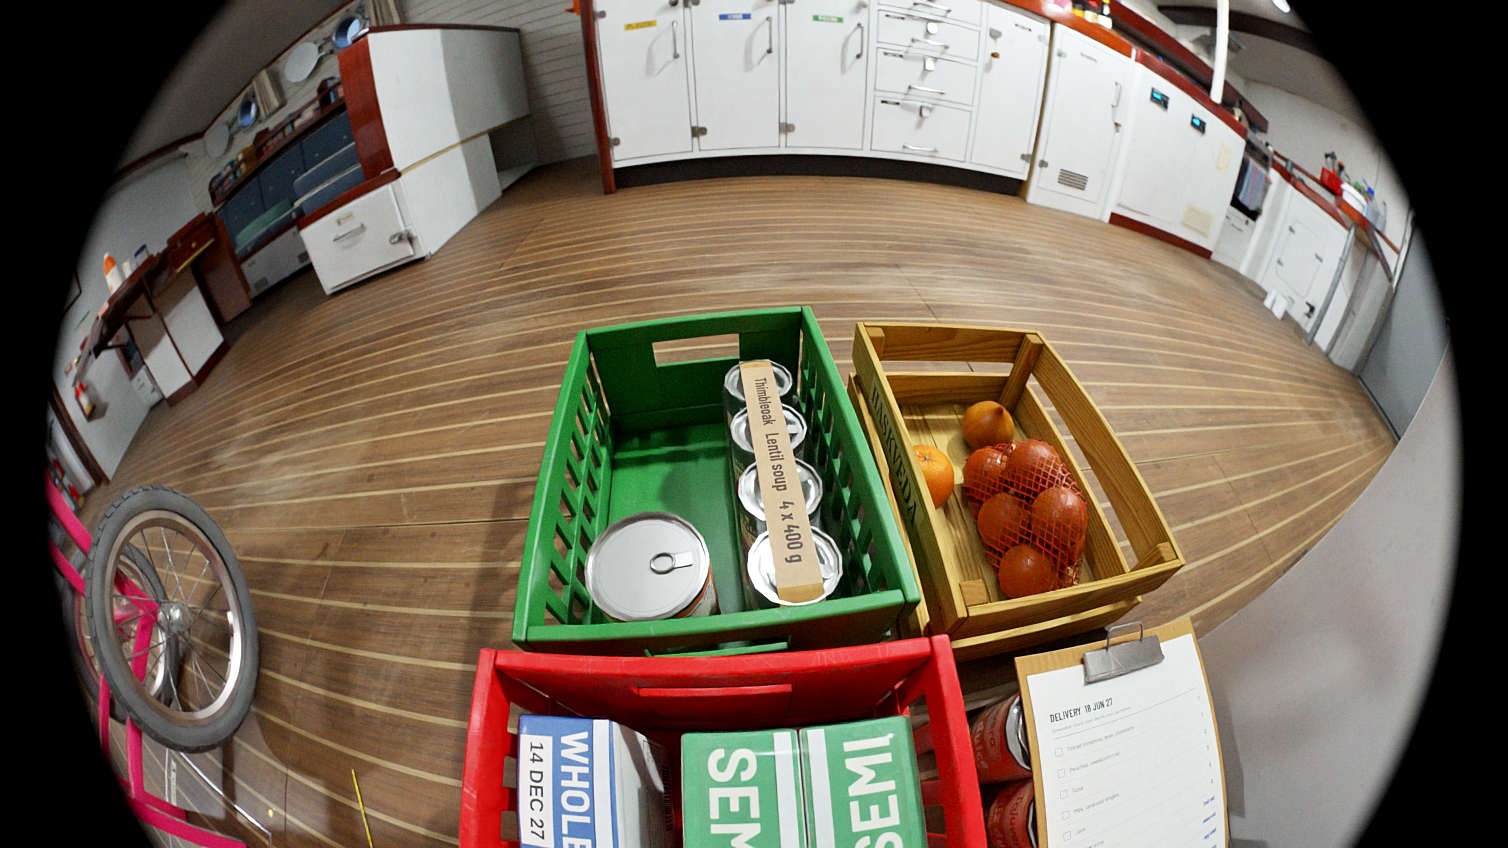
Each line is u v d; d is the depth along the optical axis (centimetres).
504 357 76.0
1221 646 30.7
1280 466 54.4
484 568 47.9
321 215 94.5
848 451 38.1
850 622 28.4
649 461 57.1
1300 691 16.7
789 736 21.7
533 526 31.5
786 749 21.2
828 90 122.3
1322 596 16.7
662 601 32.9
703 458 57.2
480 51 119.4
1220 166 110.4
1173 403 66.2
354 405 70.7
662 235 110.2
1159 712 23.7
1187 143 108.5
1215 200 127.5
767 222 114.2
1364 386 99.3
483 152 148.9
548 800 19.0
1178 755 20.7
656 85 116.7
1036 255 108.3
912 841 17.4
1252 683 24.3
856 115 129.9
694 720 34.1
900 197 135.7
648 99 120.4
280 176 144.1
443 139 116.3
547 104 187.1
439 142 114.4
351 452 61.7
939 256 100.9
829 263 95.6
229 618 31.3
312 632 39.6
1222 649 30.4
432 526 51.7
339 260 109.7
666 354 73.3
